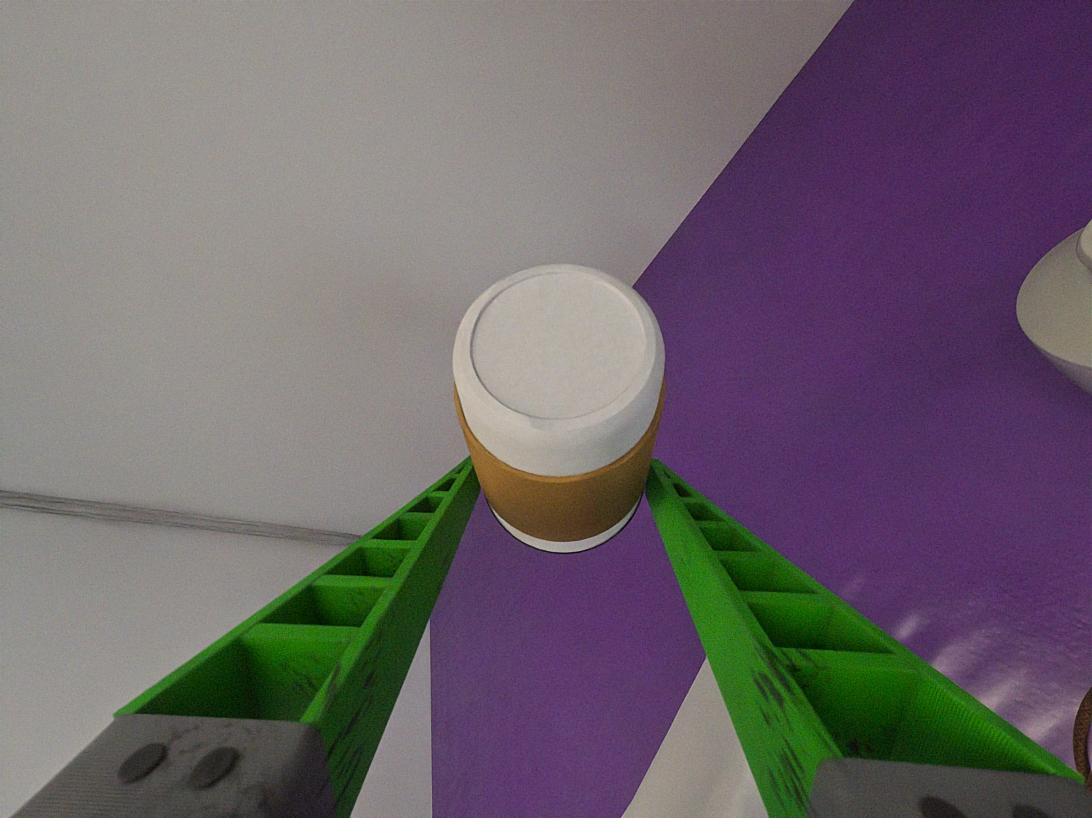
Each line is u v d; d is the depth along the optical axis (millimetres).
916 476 304
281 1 381
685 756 300
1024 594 249
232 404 653
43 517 694
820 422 368
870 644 72
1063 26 311
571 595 569
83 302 515
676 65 472
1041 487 255
